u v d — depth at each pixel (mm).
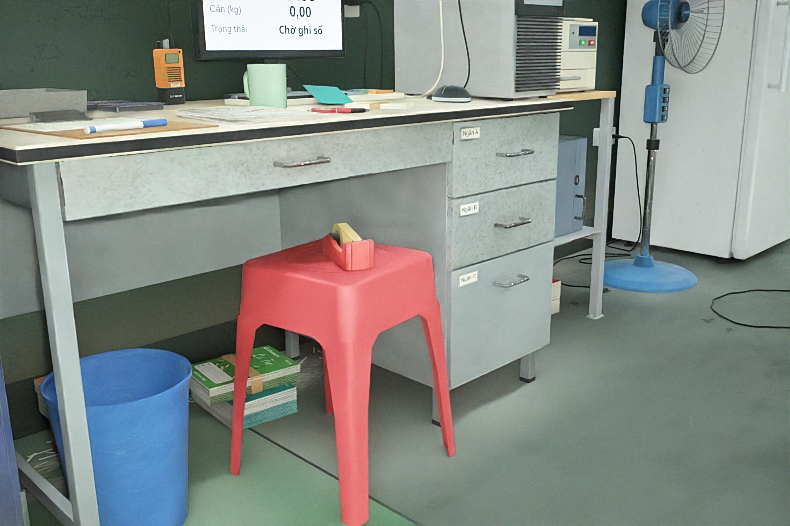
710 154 3121
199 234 1949
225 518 1480
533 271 1926
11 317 1736
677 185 3245
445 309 1733
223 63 2002
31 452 1733
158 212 1859
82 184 1085
